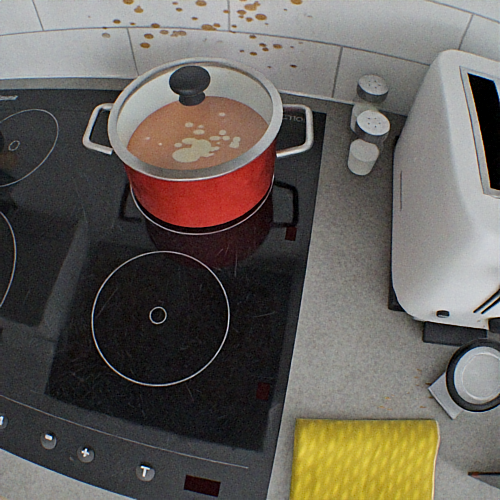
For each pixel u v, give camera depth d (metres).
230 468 0.373
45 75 0.621
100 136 0.551
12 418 0.382
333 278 0.469
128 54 0.571
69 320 0.435
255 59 0.552
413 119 0.433
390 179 0.531
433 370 0.422
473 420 0.396
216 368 0.418
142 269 0.464
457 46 0.455
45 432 0.378
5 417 0.381
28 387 0.399
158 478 0.366
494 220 0.290
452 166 0.314
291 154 0.439
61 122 0.566
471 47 0.449
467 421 0.396
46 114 0.575
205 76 0.391
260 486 0.366
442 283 0.352
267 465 0.375
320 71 0.551
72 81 0.615
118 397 0.401
